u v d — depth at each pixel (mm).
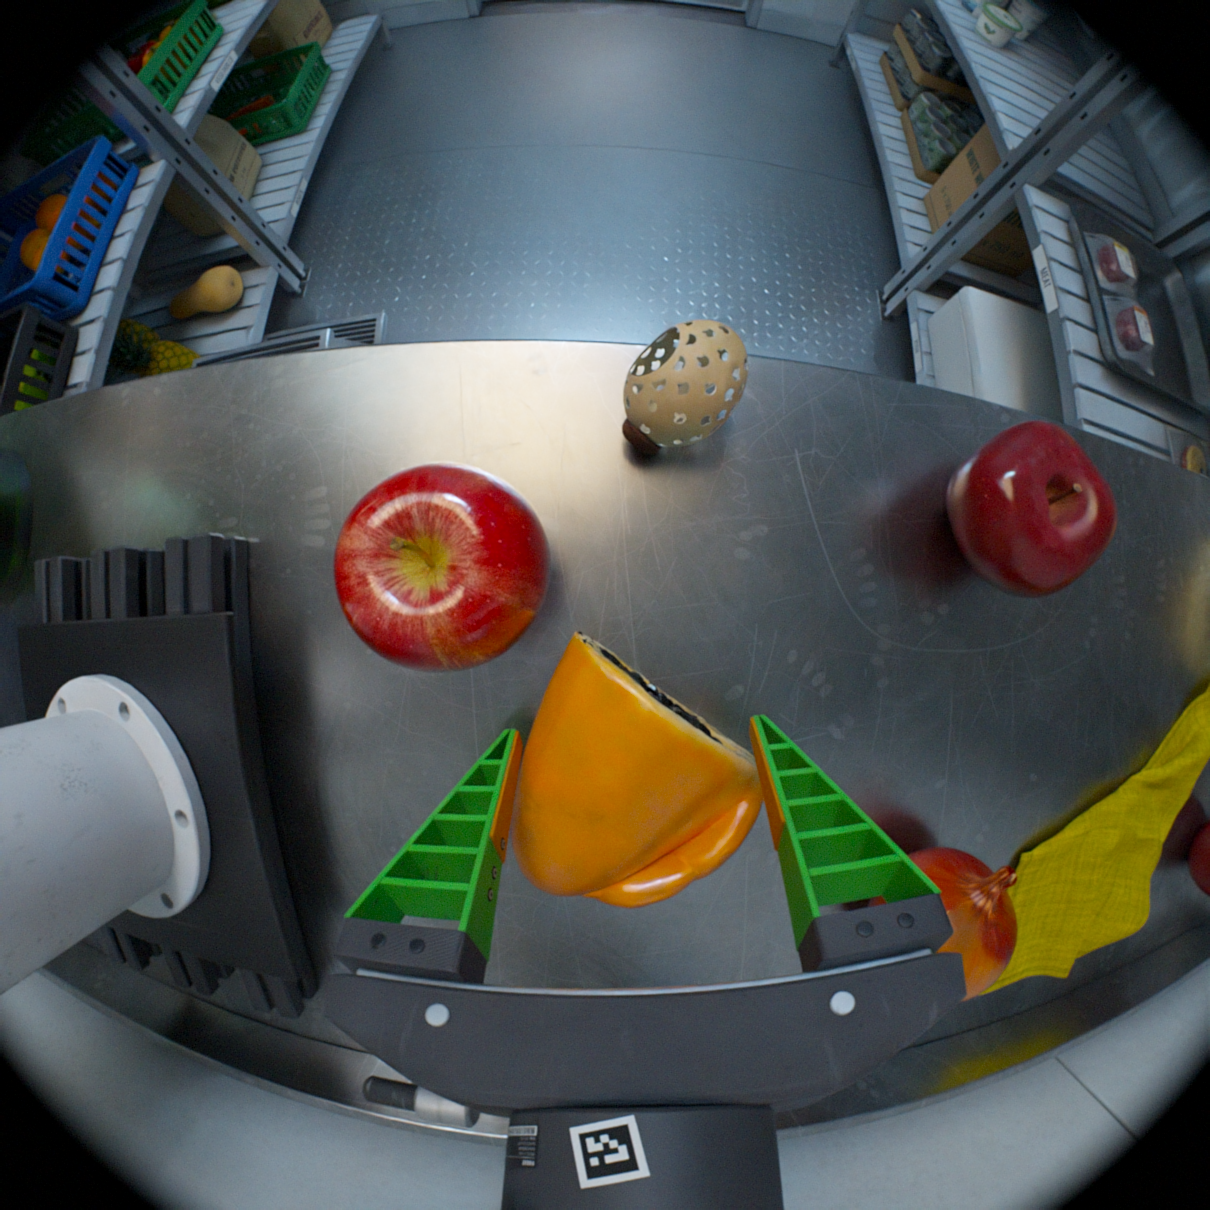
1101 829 216
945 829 225
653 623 221
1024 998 230
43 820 108
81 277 456
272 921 184
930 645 223
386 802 221
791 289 1063
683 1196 53
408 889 133
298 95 786
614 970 224
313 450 217
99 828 132
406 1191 147
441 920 222
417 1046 85
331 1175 145
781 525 221
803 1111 194
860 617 223
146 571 204
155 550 210
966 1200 117
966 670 224
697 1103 74
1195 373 504
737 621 222
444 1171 166
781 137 1055
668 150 1054
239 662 207
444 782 221
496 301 1054
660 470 220
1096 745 227
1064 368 539
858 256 1064
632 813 170
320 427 217
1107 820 215
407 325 1051
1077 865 219
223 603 197
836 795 149
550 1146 65
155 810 165
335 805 220
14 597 214
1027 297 915
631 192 1053
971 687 224
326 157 1036
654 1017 91
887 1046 76
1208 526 227
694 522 221
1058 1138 130
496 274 1052
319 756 220
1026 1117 157
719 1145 62
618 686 171
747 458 221
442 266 1050
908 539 222
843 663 223
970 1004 228
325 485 218
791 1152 182
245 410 216
